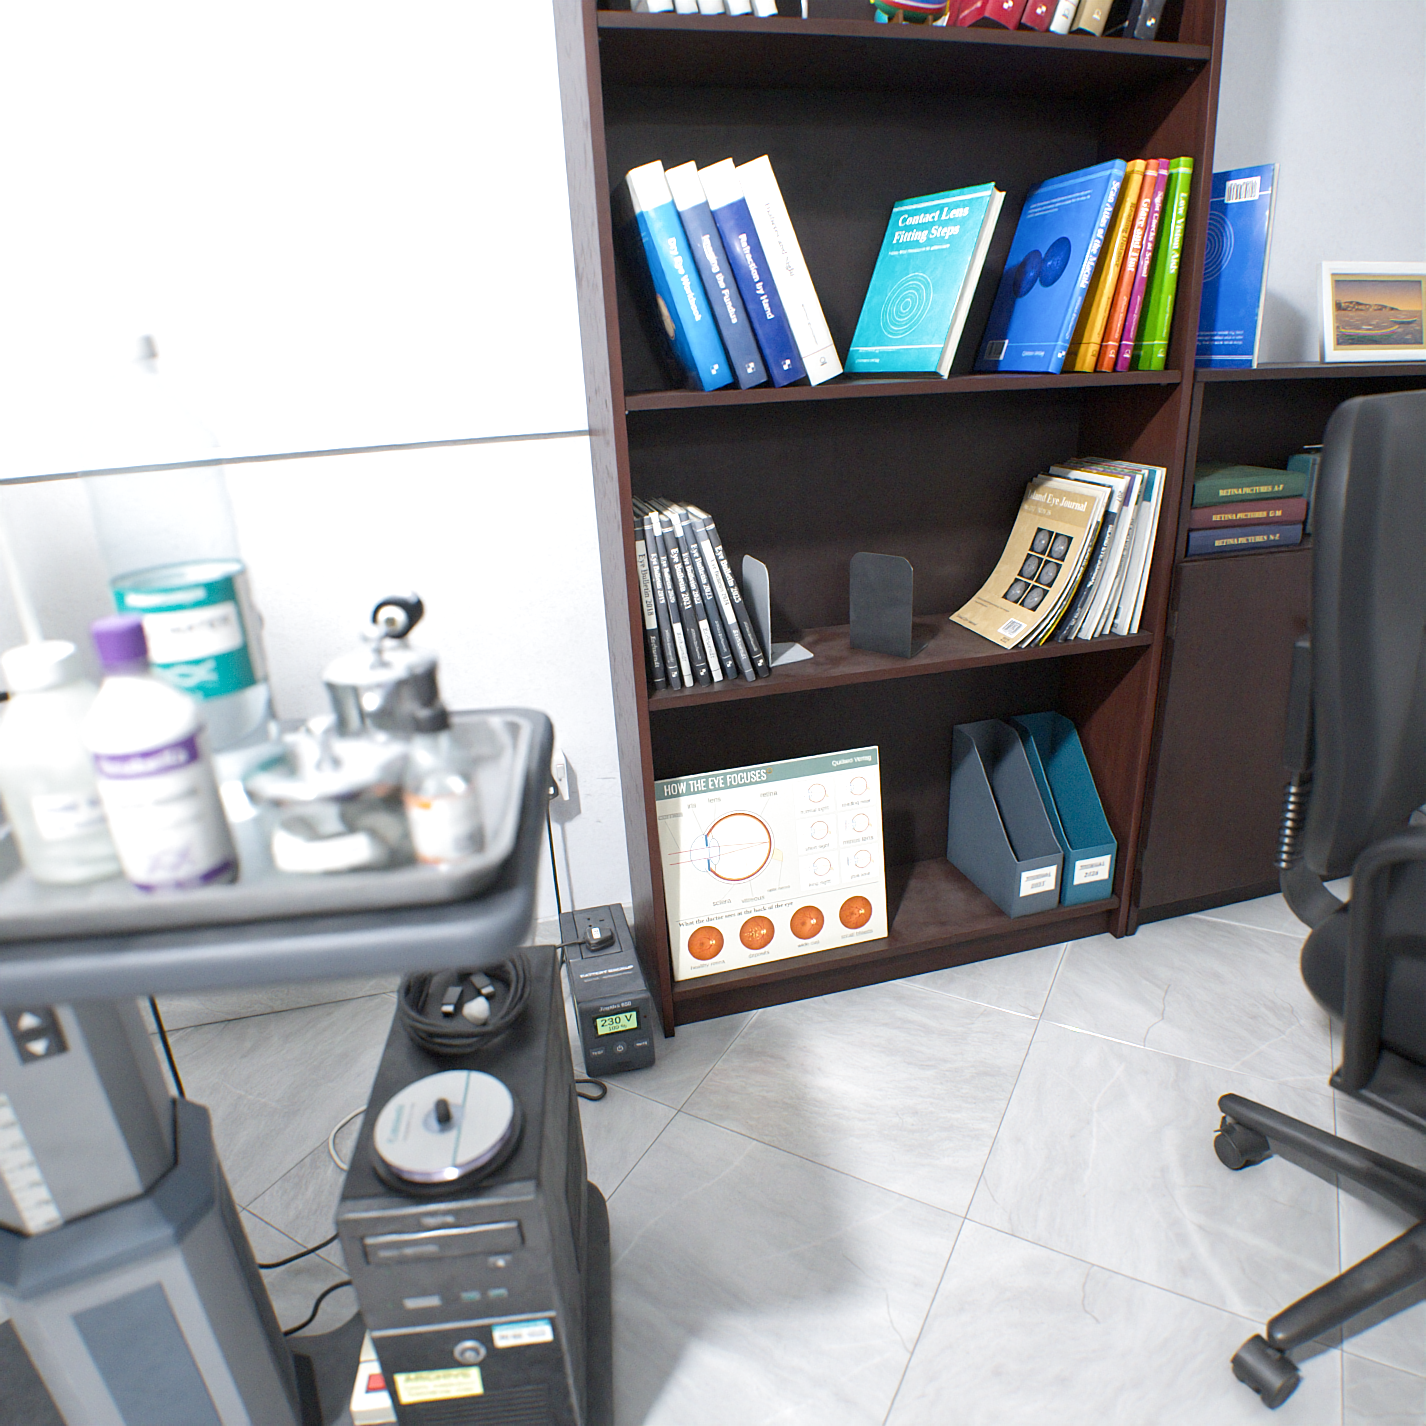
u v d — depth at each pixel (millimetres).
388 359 1424
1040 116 1517
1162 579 1568
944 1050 1564
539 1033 970
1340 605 848
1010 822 1895
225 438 1402
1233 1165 1285
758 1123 1434
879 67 1309
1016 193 1551
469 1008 971
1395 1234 1178
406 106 1316
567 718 1697
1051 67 1328
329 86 1283
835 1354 1085
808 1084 1506
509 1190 782
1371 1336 1054
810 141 1442
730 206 1208
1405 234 1803
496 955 537
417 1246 779
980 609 1695
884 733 1842
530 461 1530
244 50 1241
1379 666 858
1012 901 1744
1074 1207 1258
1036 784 1831
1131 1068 1498
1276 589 1614
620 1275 1197
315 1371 1009
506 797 677
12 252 1249
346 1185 792
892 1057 1555
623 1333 1122
